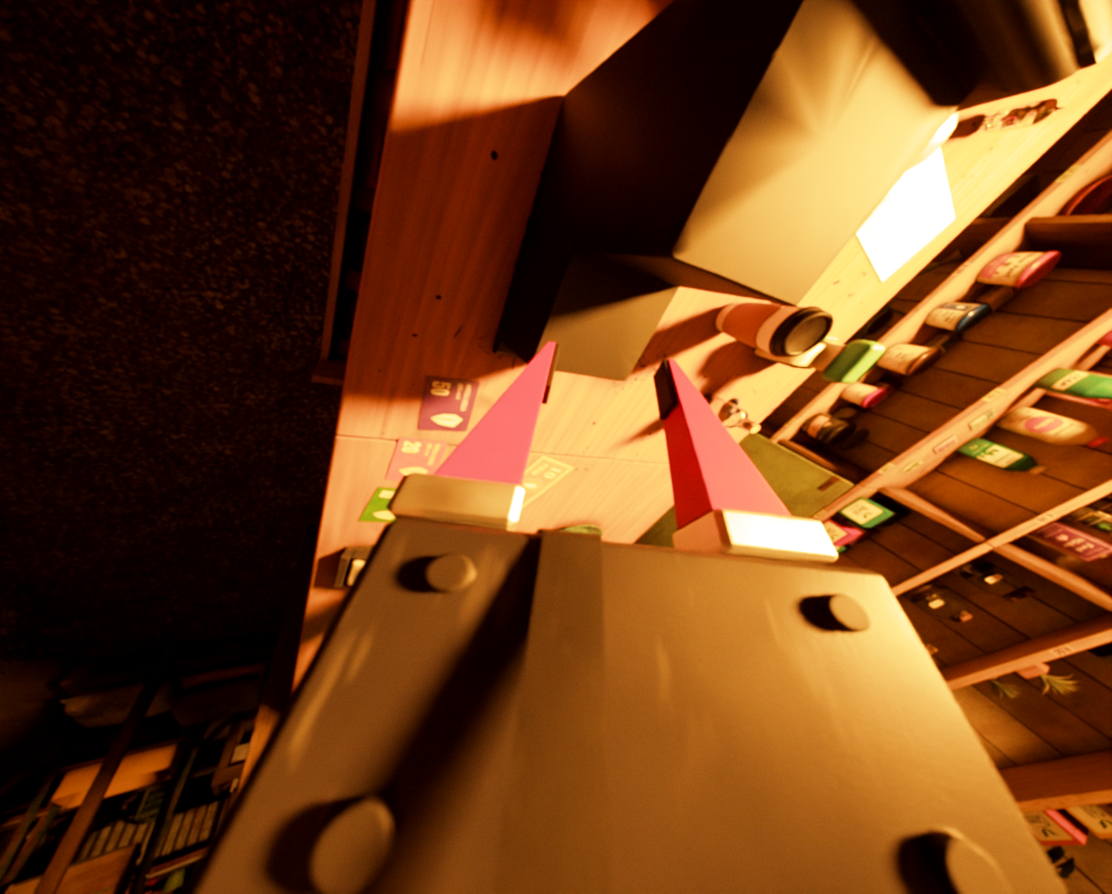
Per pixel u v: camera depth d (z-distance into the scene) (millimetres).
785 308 342
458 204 253
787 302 168
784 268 153
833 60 104
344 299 451
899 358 1261
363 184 376
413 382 342
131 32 602
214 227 804
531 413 93
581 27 211
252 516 1440
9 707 1803
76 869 1706
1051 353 942
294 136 749
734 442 96
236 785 2330
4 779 2327
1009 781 1052
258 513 1445
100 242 762
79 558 1313
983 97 124
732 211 127
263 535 1534
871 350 398
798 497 1396
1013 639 1162
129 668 1906
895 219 395
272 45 657
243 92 687
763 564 53
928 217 409
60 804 1917
